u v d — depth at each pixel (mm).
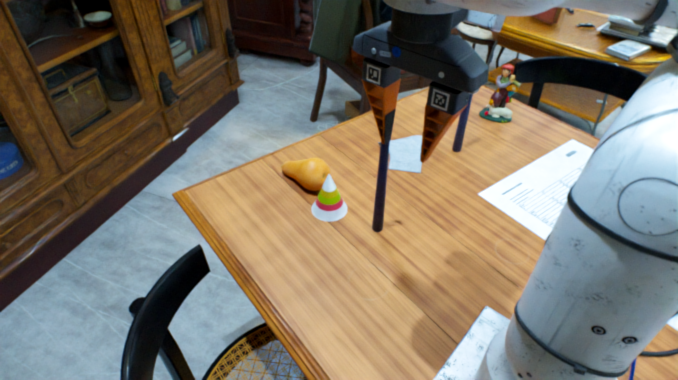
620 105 2536
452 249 806
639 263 246
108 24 1799
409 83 2079
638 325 272
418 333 676
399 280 751
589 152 1038
